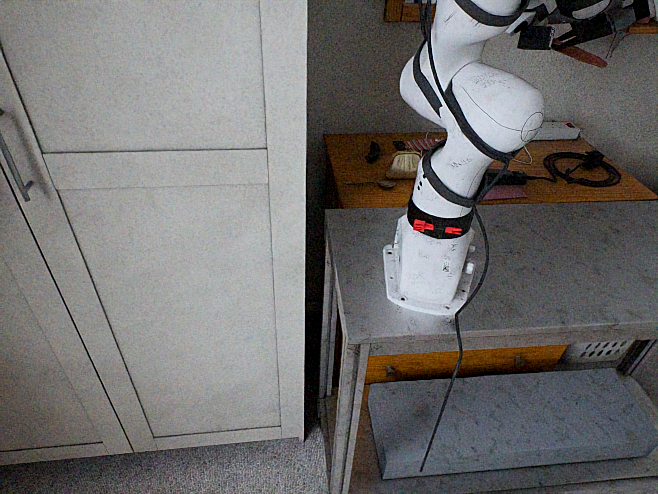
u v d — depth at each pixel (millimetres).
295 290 1014
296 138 786
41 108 709
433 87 684
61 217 828
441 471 1249
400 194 1128
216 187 833
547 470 1283
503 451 1218
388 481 1243
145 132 753
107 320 1005
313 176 1521
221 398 1245
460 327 768
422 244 796
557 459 1276
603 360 1779
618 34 1337
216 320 1051
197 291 988
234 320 1058
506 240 971
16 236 842
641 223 1042
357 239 955
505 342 793
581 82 1425
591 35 1115
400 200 1105
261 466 1410
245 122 762
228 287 991
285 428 1372
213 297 1005
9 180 771
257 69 711
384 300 813
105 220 849
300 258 958
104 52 670
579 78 1416
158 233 881
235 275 972
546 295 839
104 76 690
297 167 822
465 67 663
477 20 575
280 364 1174
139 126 745
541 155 1332
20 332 1001
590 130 1538
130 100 717
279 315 1059
